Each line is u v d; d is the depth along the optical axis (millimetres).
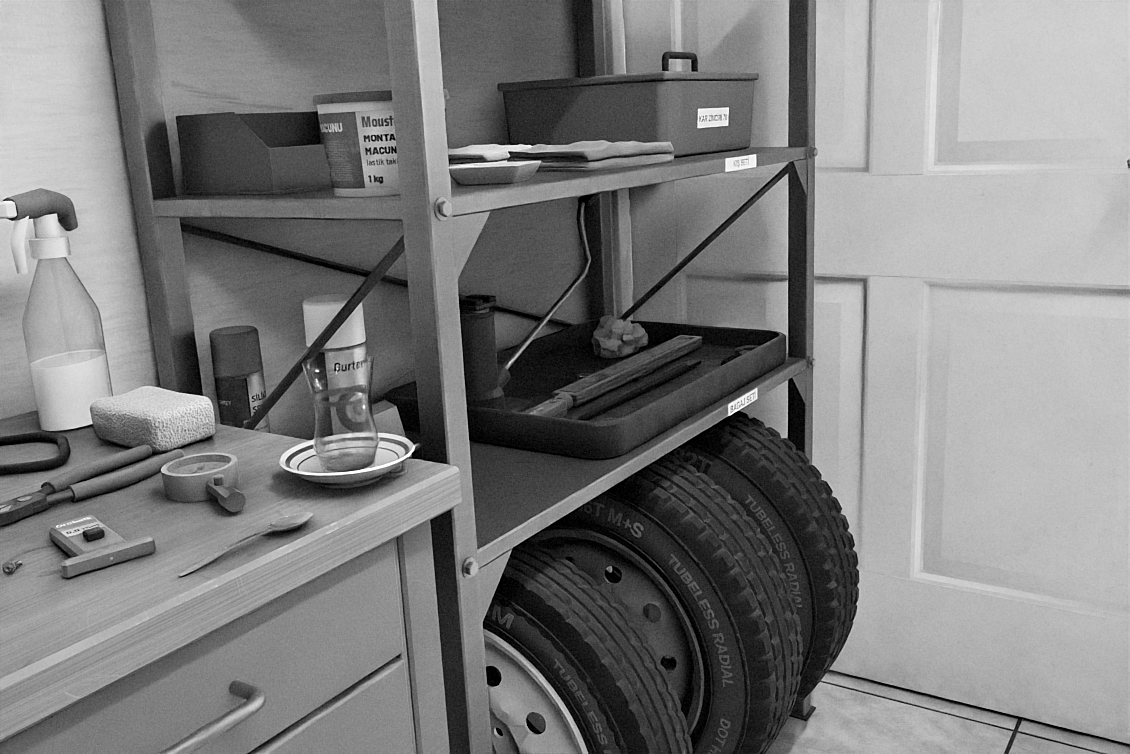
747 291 2063
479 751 1111
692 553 1445
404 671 859
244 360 1241
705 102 1604
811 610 1655
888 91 1825
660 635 1532
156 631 640
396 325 1605
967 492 1913
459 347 1020
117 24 1144
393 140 1021
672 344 1823
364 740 826
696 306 2132
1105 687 1854
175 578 681
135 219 1217
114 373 1212
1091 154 1685
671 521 1458
